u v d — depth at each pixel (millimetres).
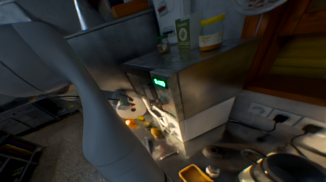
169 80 309
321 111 393
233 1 329
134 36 751
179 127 524
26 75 117
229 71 387
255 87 507
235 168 492
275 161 394
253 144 550
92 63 759
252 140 567
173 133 628
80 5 646
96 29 655
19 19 1608
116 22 668
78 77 133
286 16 357
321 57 417
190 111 444
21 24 111
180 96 372
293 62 480
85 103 149
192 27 396
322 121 407
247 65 406
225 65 360
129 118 968
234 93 496
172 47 620
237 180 457
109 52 755
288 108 467
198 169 503
